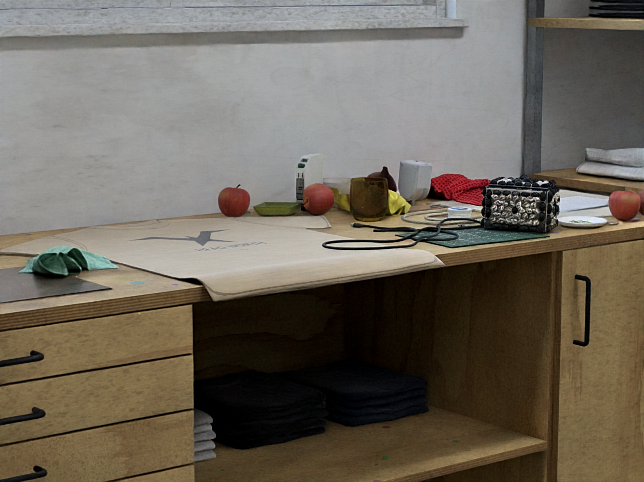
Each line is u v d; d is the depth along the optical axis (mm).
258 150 3502
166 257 2850
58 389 2464
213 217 3364
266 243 3003
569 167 4109
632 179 3814
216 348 3454
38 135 3170
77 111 3217
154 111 3327
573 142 4107
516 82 3956
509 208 3149
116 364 2523
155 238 3060
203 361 3438
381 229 3170
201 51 3380
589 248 3160
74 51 3196
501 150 3954
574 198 3636
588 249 3159
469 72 3856
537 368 3186
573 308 3154
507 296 3234
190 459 2633
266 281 2660
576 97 4093
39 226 3197
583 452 3225
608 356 3235
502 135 3949
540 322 3167
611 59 4155
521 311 3206
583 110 4115
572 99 4085
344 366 3538
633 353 3281
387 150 3728
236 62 3438
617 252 3212
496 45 3899
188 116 3380
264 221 3279
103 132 3259
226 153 3451
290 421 3159
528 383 3210
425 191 3500
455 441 3181
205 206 3435
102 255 2879
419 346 3464
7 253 2903
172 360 2587
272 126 3517
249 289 2630
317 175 3484
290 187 3569
